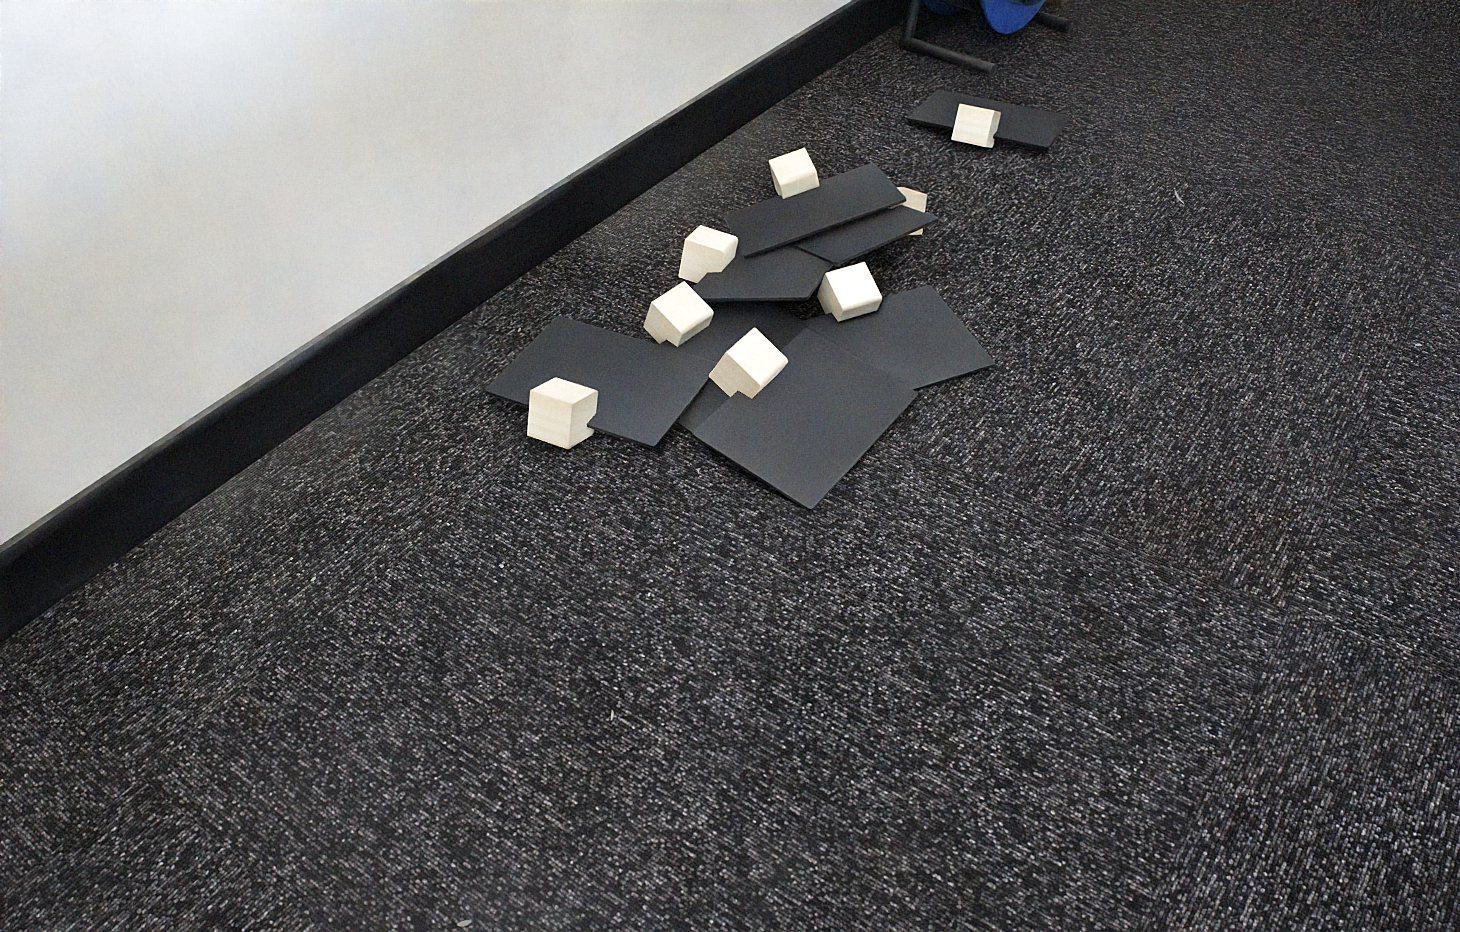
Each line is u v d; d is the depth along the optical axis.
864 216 1.062
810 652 0.748
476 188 0.980
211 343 0.822
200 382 0.826
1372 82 1.338
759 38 1.237
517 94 0.977
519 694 0.728
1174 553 0.803
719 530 0.827
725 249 1.015
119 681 0.738
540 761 0.693
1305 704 0.710
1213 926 0.609
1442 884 0.620
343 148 0.851
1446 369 0.946
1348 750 0.685
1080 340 0.979
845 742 0.699
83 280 0.723
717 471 0.871
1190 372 0.947
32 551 0.756
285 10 0.766
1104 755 0.688
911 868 0.638
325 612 0.778
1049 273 1.052
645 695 0.726
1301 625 0.755
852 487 0.856
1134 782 0.674
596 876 0.639
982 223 1.115
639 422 0.889
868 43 1.420
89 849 0.652
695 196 1.159
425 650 0.754
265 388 0.868
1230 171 1.184
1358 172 1.183
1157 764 0.682
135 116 0.709
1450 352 0.962
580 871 0.641
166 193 0.747
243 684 0.736
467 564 0.808
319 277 0.880
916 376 0.936
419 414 0.925
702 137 1.211
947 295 1.029
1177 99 1.304
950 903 0.623
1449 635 0.745
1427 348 0.966
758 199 1.153
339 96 0.830
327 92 0.820
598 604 0.780
